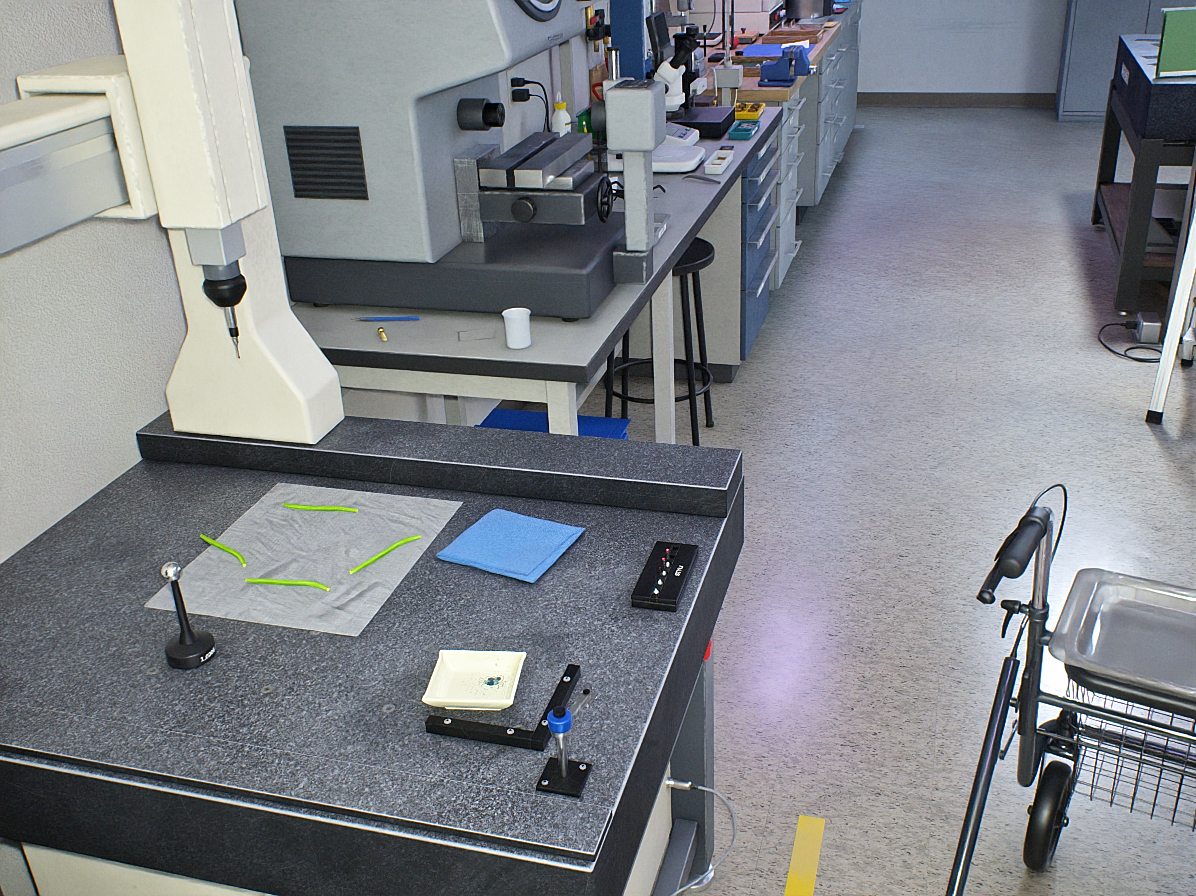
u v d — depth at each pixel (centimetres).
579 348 225.2
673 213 306.4
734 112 400.5
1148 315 438.4
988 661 272.3
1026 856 209.3
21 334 185.4
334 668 145.2
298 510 181.4
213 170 151.5
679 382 423.8
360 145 229.0
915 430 380.5
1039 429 377.0
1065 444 366.9
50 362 192.0
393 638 150.3
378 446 188.9
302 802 123.4
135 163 151.3
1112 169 552.8
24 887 196.5
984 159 695.2
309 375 189.6
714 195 320.6
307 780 125.8
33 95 152.0
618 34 412.0
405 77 220.7
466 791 123.2
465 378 229.9
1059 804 218.7
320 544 171.9
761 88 437.6
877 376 420.4
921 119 802.6
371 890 125.0
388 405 311.5
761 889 215.8
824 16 601.4
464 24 213.2
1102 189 544.0
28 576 168.0
